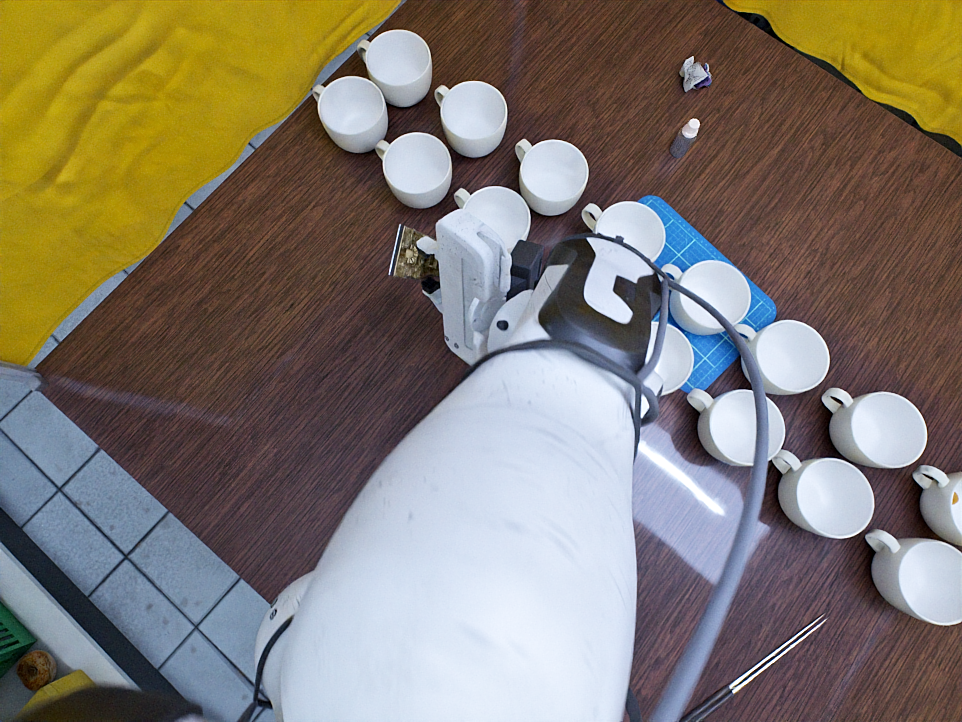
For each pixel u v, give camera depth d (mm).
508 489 149
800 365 812
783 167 908
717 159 910
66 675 1310
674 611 760
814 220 888
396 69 925
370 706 112
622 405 240
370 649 115
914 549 763
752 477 186
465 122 908
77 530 1547
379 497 156
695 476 800
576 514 153
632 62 949
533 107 928
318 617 126
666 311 327
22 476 1577
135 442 803
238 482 792
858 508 740
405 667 112
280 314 846
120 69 658
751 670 740
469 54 949
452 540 128
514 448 169
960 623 760
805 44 943
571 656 118
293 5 803
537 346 240
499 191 818
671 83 940
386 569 124
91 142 687
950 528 720
